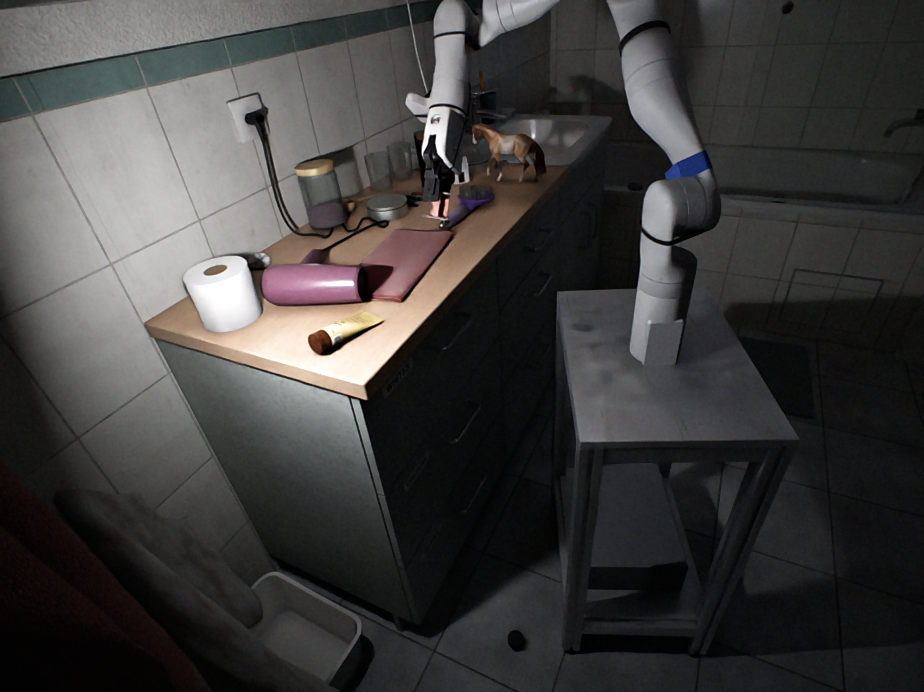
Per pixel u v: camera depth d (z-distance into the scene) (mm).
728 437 807
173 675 482
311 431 950
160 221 986
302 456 1023
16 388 826
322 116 1312
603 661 1249
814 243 1971
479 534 1561
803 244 1990
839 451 1695
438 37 971
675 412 860
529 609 1366
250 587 1424
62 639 359
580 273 2070
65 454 915
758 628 1279
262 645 1073
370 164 1526
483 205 1333
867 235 1879
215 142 1056
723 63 2371
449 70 963
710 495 1602
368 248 1179
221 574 1257
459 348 1142
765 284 2137
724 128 2515
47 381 865
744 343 2182
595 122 1914
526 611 1362
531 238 1433
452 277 1035
